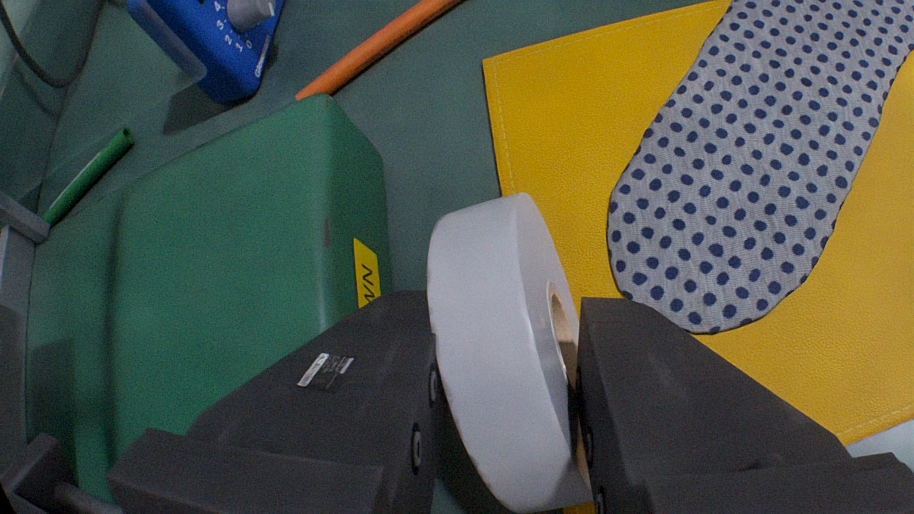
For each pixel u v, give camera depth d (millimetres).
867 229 182
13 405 100
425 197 215
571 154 209
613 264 189
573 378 151
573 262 193
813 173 191
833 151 193
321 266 154
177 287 158
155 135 260
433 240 123
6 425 93
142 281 161
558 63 226
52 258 176
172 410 140
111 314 158
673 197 194
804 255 180
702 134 202
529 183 207
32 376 153
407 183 219
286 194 164
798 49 212
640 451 79
